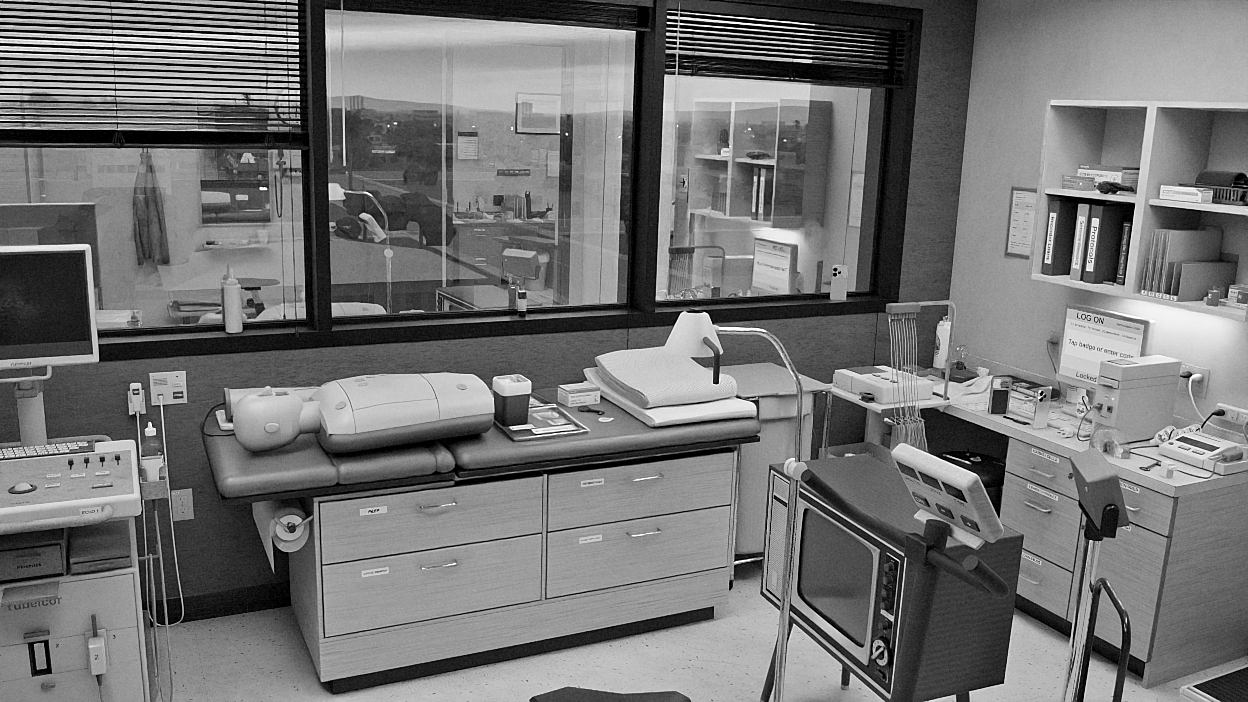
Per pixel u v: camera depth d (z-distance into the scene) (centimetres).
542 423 362.3
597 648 371.6
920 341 506.1
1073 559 376.4
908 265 492.7
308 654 359.4
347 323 393.1
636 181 433.8
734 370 441.9
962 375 466.1
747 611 403.9
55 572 269.3
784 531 317.1
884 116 483.9
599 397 389.1
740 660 366.6
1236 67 368.4
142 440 358.9
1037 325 460.2
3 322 281.4
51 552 267.9
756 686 349.8
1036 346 461.5
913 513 284.8
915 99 473.6
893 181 484.2
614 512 363.2
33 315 284.4
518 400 356.3
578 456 348.3
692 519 378.5
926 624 207.5
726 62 430.5
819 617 302.7
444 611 342.5
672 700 184.3
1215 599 360.9
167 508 367.4
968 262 495.4
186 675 342.2
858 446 451.0
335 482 312.6
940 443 463.0
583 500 356.7
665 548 376.0
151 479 278.9
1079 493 282.8
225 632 371.8
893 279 490.1
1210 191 355.7
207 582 379.2
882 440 486.2
